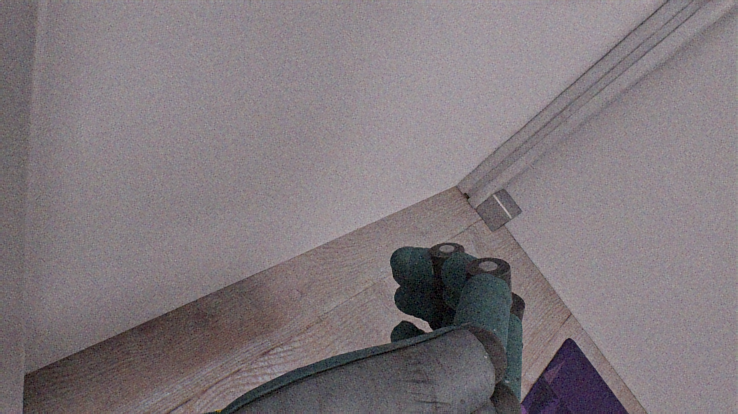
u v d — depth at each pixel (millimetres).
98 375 282
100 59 109
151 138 146
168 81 129
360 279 439
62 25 95
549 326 558
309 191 283
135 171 156
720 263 476
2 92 54
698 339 508
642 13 404
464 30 216
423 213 549
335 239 451
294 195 273
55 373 270
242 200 233
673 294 514
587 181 545
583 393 517
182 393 302
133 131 138
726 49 428
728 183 454
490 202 595
